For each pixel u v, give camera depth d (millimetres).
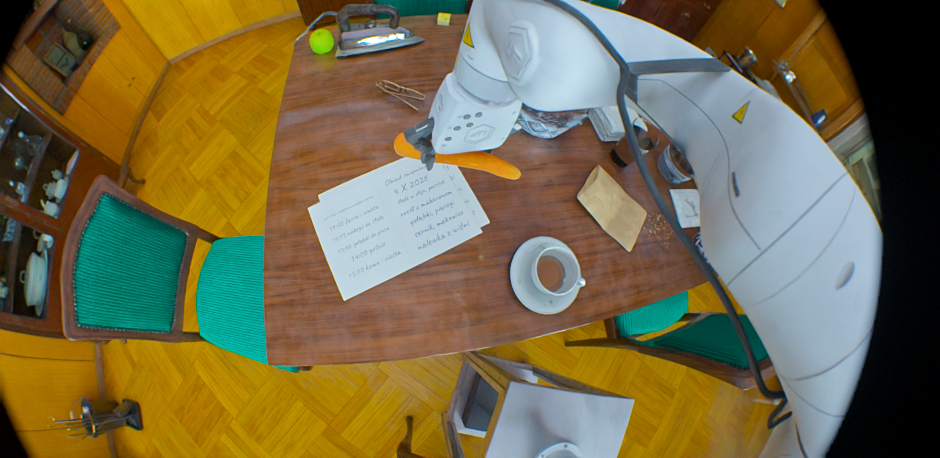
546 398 483
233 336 730
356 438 1055
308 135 614
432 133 329
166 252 639
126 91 1399
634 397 1084
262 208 1386
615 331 802
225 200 1402
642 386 1099
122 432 899
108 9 862
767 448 59
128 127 1503
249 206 1390
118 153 1422
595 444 443
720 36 1447
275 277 513
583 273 519
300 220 549
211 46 1925
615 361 1150
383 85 660
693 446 937
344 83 665
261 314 744
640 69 112
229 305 744
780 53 827
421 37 727
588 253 531
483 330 488
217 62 1822
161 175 1470
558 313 496
